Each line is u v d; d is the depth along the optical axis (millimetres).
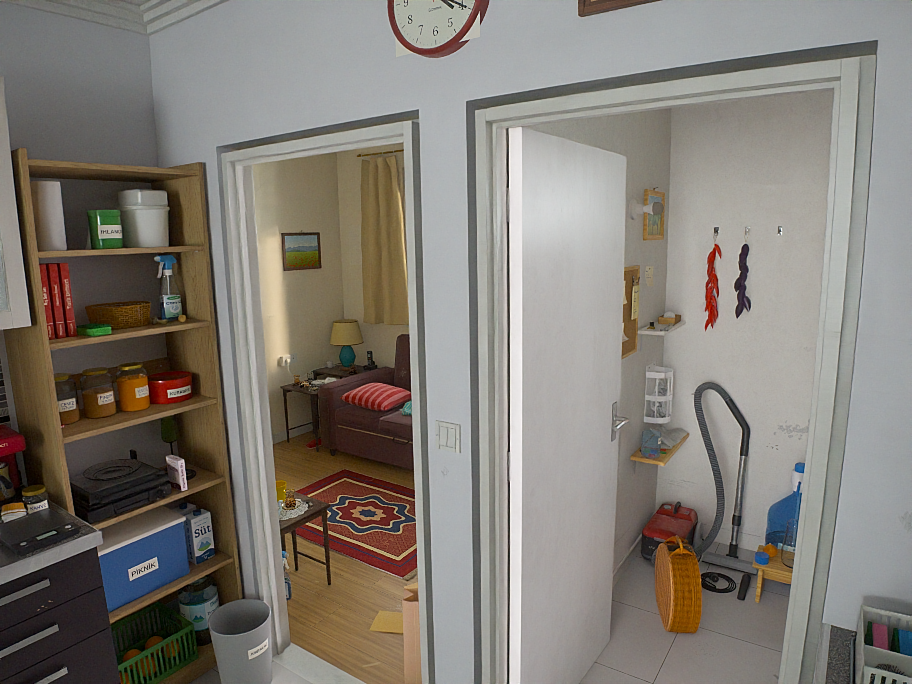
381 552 3255
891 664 969
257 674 2192
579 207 1851
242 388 2219
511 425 1696
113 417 2023
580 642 2205
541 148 1626
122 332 1963
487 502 1650
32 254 1687
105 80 2118
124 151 2204
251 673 2175
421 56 1545
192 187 2145
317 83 1768
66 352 2096
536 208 1632
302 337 5234
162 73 2216
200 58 2070
